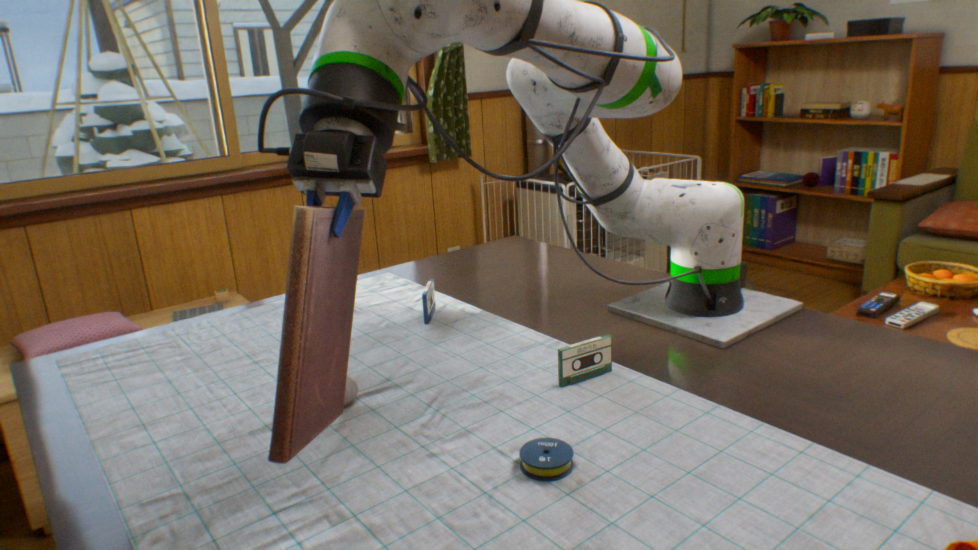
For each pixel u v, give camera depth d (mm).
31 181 2205
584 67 851
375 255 3047
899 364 1113
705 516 775
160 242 2475
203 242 2570
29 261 2236
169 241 2494
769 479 834
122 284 2424
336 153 654
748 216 3935
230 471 914
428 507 817
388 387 1130
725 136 4275
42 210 2217
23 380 1237
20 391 1193
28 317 2265
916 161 3313
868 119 3377
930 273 2240
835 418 964
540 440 908
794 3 3516
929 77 3211
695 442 922
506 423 997
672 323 1294
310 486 872
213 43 2463
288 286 614
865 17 3483
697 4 4089
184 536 789
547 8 749
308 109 684
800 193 3643
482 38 718
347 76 685
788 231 3950
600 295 1511
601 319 1373
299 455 944
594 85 878
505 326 1362
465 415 1026
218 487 880
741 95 3833
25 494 1841
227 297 2371
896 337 1215
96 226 2337
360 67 692
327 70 693
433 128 2941
